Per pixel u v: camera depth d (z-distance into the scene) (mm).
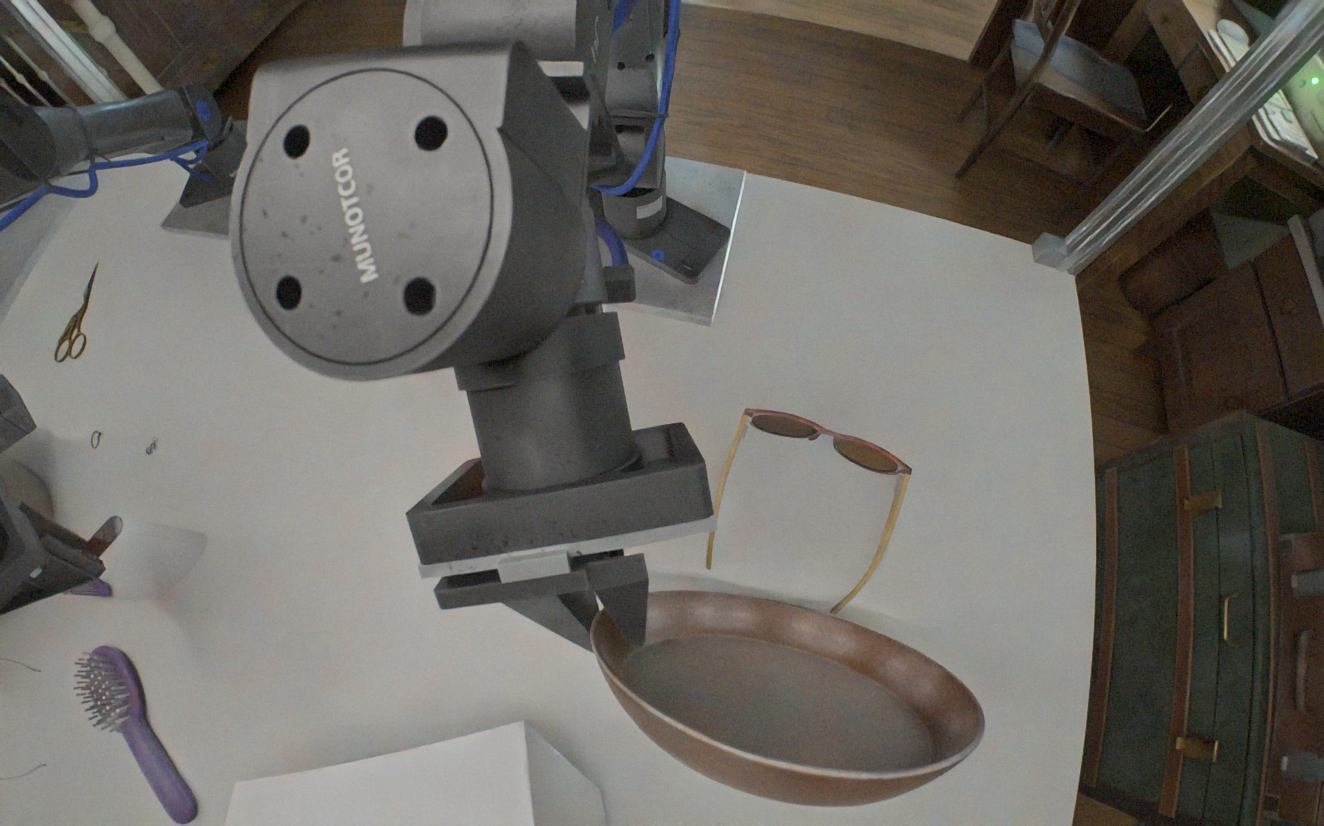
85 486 403
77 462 412
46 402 436
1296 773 473
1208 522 815
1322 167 719
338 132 77
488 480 170
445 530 154
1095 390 1332
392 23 1934
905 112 1729
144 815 295
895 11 2011
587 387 162
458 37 132
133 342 467
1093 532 412
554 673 370
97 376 450
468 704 358
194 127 418
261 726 339
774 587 397
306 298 82
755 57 1818
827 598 394
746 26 1902
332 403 446
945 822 327
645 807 334
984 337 484
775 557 406
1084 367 475
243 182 79
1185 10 933
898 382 464
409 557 398
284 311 83
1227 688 654
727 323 482
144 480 410
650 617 266
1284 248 829
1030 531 413
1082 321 1418
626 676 212
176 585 376
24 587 228
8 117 203
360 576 390
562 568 154
